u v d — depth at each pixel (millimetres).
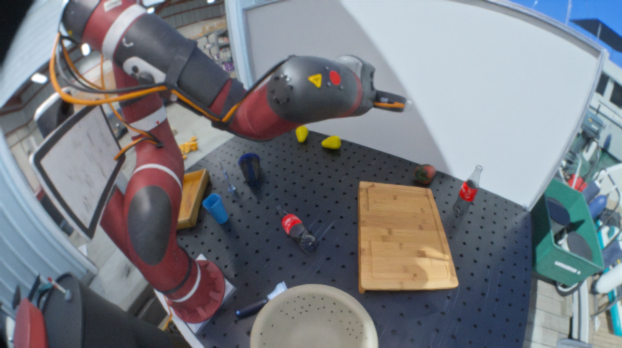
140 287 1090
